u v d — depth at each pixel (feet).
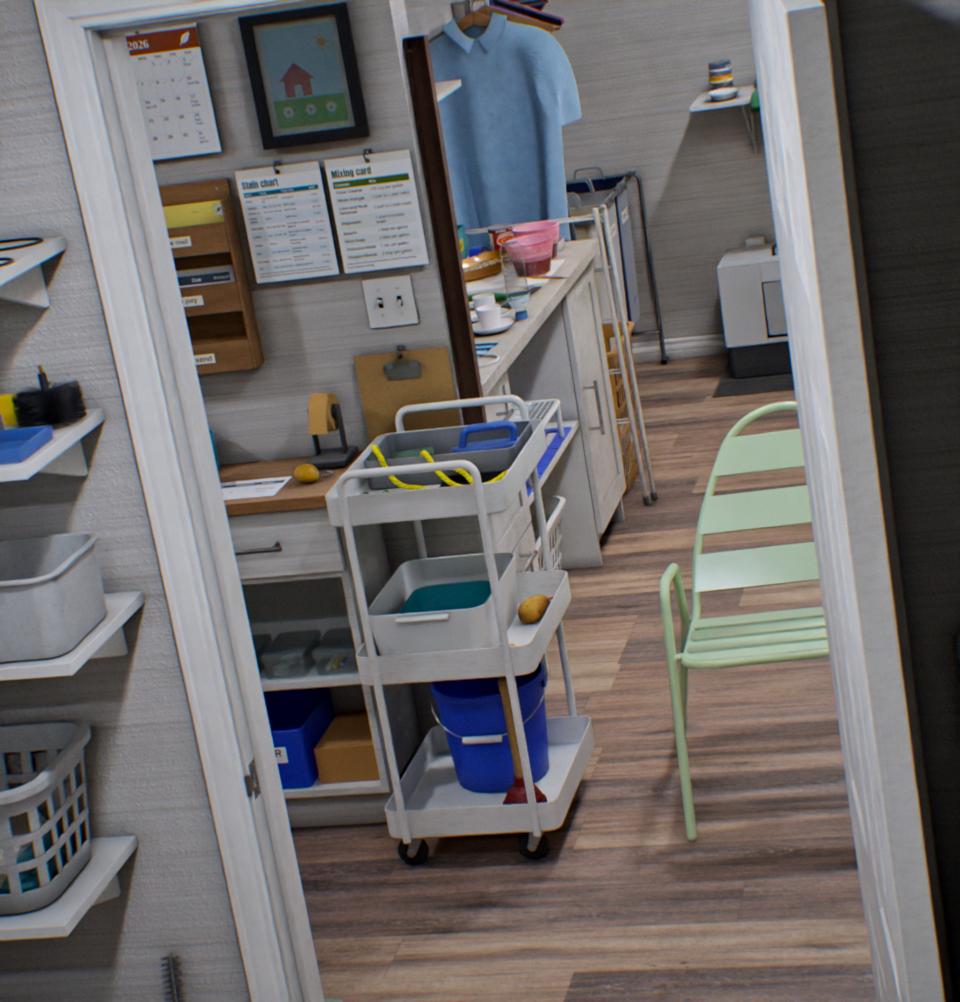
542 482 20.994
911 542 10.292
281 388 18.073
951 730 10.535
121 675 11.366
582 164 30.229
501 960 15.723
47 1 10.290
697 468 25.855
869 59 9.668
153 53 17.368
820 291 6.955
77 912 10.929
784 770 17.884
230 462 18.369
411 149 17.236
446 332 17.635
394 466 17.047
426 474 17.013
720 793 17.671
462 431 17.359
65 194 10.621
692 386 29.282
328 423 17.684
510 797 17.005
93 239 10.596
